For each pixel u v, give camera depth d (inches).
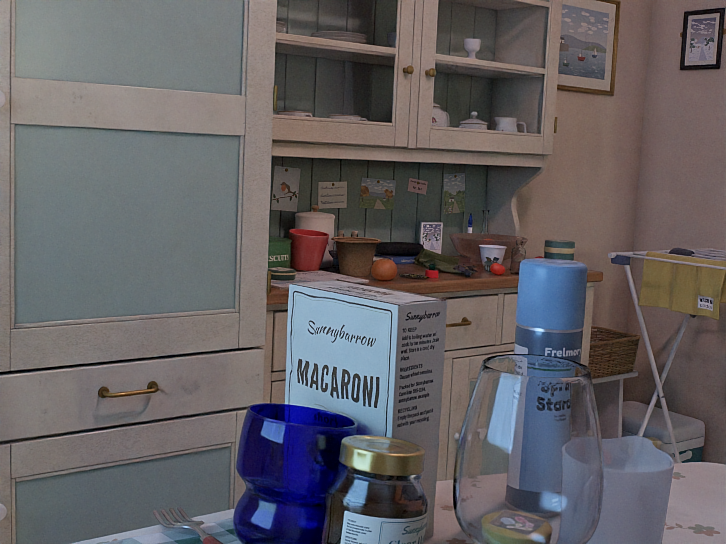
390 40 105.44
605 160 138.26
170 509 30.26
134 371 72.07
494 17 119.49
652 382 143.04
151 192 71.41
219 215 75.19
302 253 97.31
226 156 74.89
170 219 72.64
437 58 101.79
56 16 65.40
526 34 116.11
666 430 128.69
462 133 105.23
